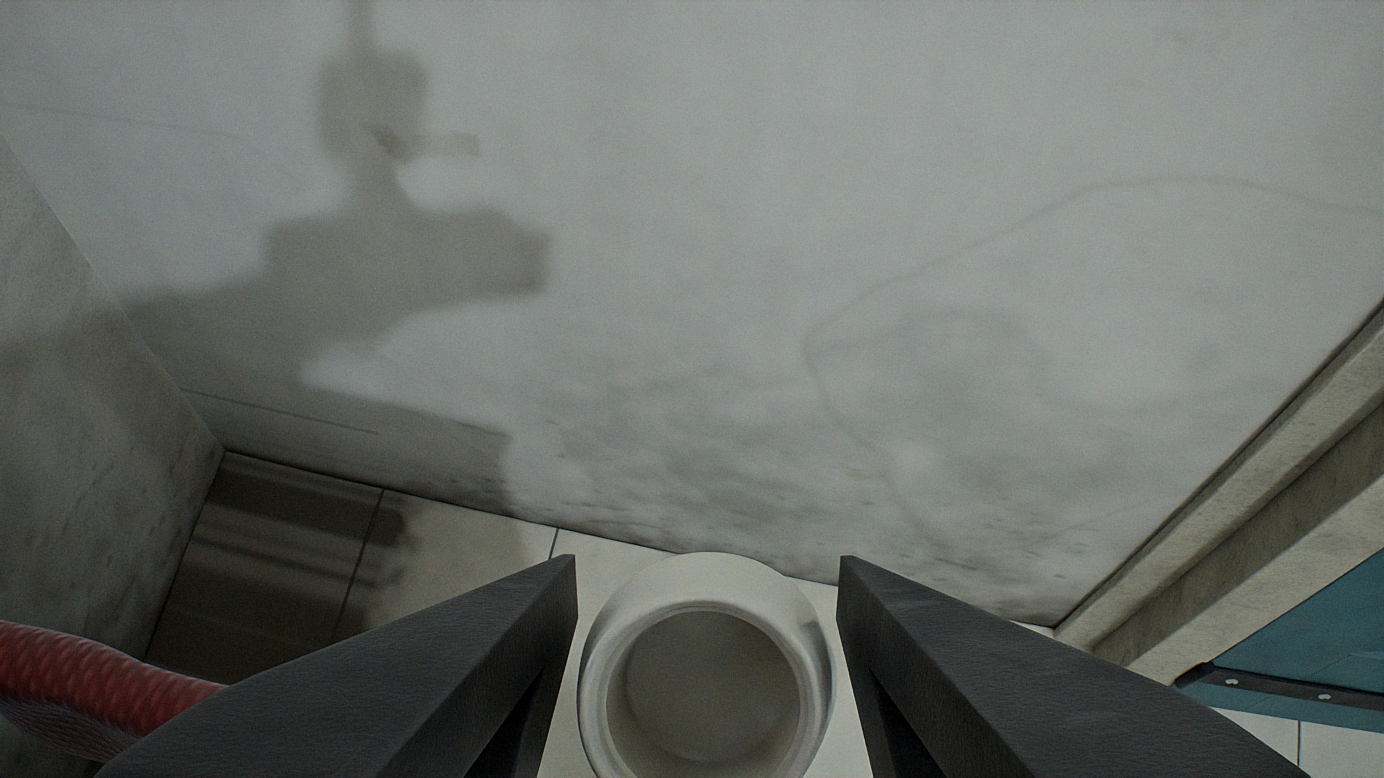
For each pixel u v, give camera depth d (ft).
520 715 0.401
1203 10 1.503
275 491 3.939
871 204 2.065
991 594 3.643
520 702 0.405
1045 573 3.402
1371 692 3.237
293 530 3.872
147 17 1.975
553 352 2.817
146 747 0.248
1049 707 0.290
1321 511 2.344
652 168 2.107
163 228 2.669
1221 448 2.542
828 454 2.994
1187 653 3.206
